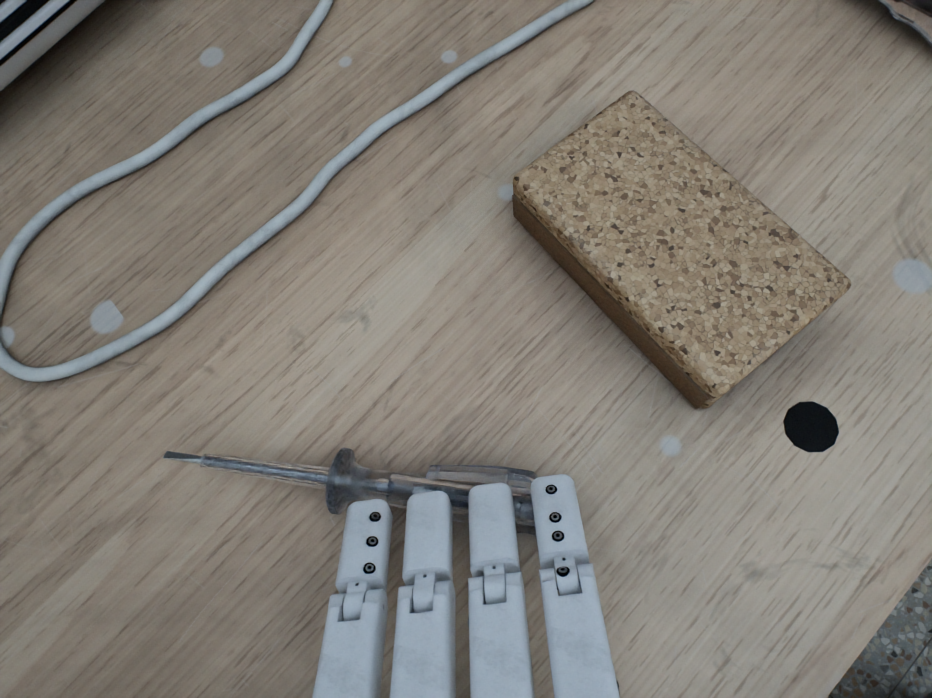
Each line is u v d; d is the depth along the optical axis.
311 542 0.233
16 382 0.265
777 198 0.258
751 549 0.218
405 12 0.308
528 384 0.243
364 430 0.244
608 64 0.287
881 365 0.233
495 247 0.263
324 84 0.299
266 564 0.232
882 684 0.951
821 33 0.281
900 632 0.970
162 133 0.299
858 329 0.238
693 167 0.233
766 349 0.210
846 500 0.220
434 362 0.250
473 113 0.285
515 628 0.162
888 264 0.245
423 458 0.238
